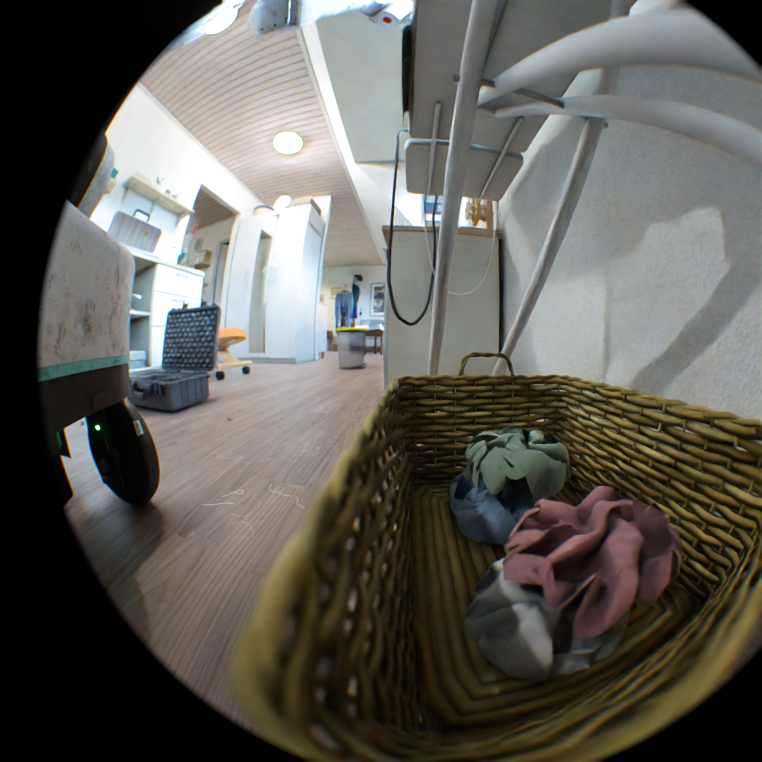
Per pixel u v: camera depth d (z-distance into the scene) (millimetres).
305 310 2705
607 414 313
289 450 472
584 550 114
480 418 422
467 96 167
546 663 67
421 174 720
